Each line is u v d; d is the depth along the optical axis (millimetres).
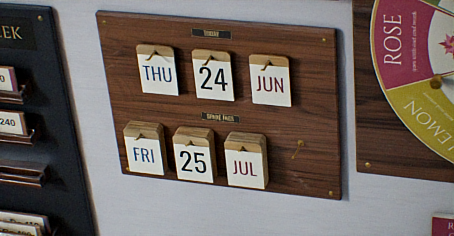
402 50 1860
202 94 2048
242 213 2222
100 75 2136
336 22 1918
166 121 2129
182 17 1997
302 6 1921
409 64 1871
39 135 2232
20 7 2084
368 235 2157
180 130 2107
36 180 2257
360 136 2015
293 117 2036
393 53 1868
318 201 2148
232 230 2255
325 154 2060
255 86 2003
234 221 2240
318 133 2039
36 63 2145
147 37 2034
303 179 2108
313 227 2187
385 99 1956
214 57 1994
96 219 2352
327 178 2090
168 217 2287
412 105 1913
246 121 2072
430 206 2075
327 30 1917
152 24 2015
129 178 2260
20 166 2284
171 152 2168
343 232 2172
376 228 2142
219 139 2115
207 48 2008
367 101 1969
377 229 2143
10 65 2167
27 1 2090
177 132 2102
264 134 2077
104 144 2229
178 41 2018
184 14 2002
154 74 2055
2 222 2324
